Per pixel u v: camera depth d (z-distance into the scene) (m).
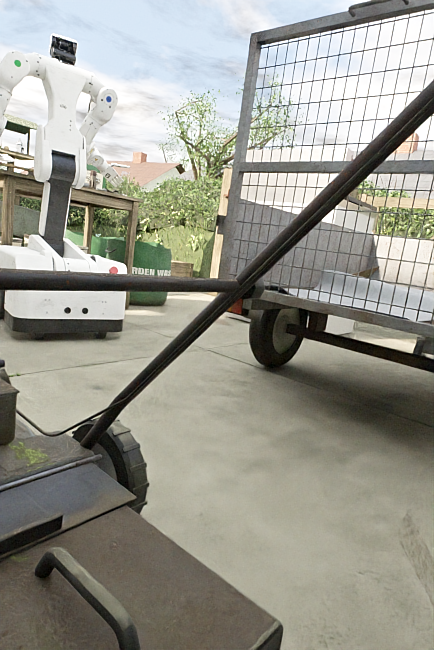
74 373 1.636
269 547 0.826
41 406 1.307
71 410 1.309
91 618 0.439
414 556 0.859
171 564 0.526
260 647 0.437
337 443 1.338
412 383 2.175
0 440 0.705
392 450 1.343
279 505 0.968
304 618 0.676
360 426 1.504
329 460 1.217
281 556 0.806
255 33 1.395
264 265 0.498
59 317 1.999
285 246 0.480
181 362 1.978
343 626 0.671
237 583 0.727
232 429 1.333
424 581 0.794
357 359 2.544
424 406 1.829
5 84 2.004
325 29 1.261
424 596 0.757
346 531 0.908
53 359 1.766
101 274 0.380
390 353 1.741
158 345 2.225
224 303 0.537
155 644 0.421
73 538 0.546
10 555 0.502
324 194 0.448
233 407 1.516
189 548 0.793
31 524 0.521
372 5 1.161
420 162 1.109
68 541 0.540
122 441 0.758
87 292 2.049
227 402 1.556
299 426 1.429
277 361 2.058
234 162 1.478
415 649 0.649
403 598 0.745
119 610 0.399
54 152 2.191
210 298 4.396
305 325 2.185
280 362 2.081
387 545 0.881
